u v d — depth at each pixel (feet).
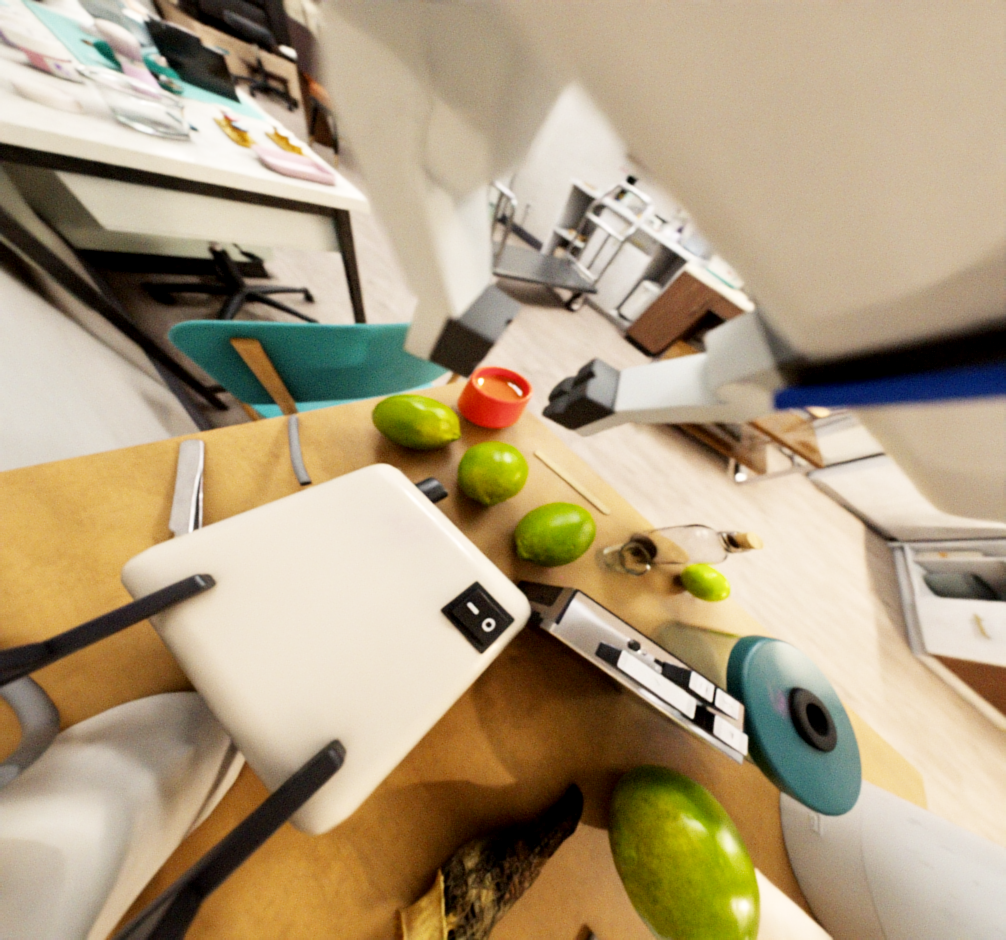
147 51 1.935
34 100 1.201
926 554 6.159
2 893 0.191
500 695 0.509
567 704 0.538
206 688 0.273
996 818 3.427
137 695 0.370
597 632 0.411
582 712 0.539
